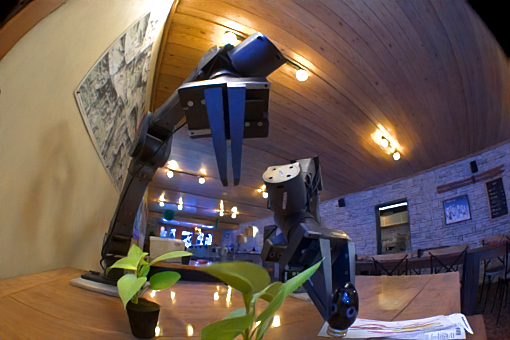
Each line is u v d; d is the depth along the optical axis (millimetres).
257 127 213
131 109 1180
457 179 1990
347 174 3564
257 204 6349
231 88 168
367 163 3002
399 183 3353
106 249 395
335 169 3420
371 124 1970
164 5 670
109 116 777
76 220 633
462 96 836
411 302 300
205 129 219
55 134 344
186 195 5796
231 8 884
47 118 275
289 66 1413
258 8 876
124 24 423
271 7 856
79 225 673
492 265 947
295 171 275
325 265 206
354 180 3807
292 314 368
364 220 4140
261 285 113
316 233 230
